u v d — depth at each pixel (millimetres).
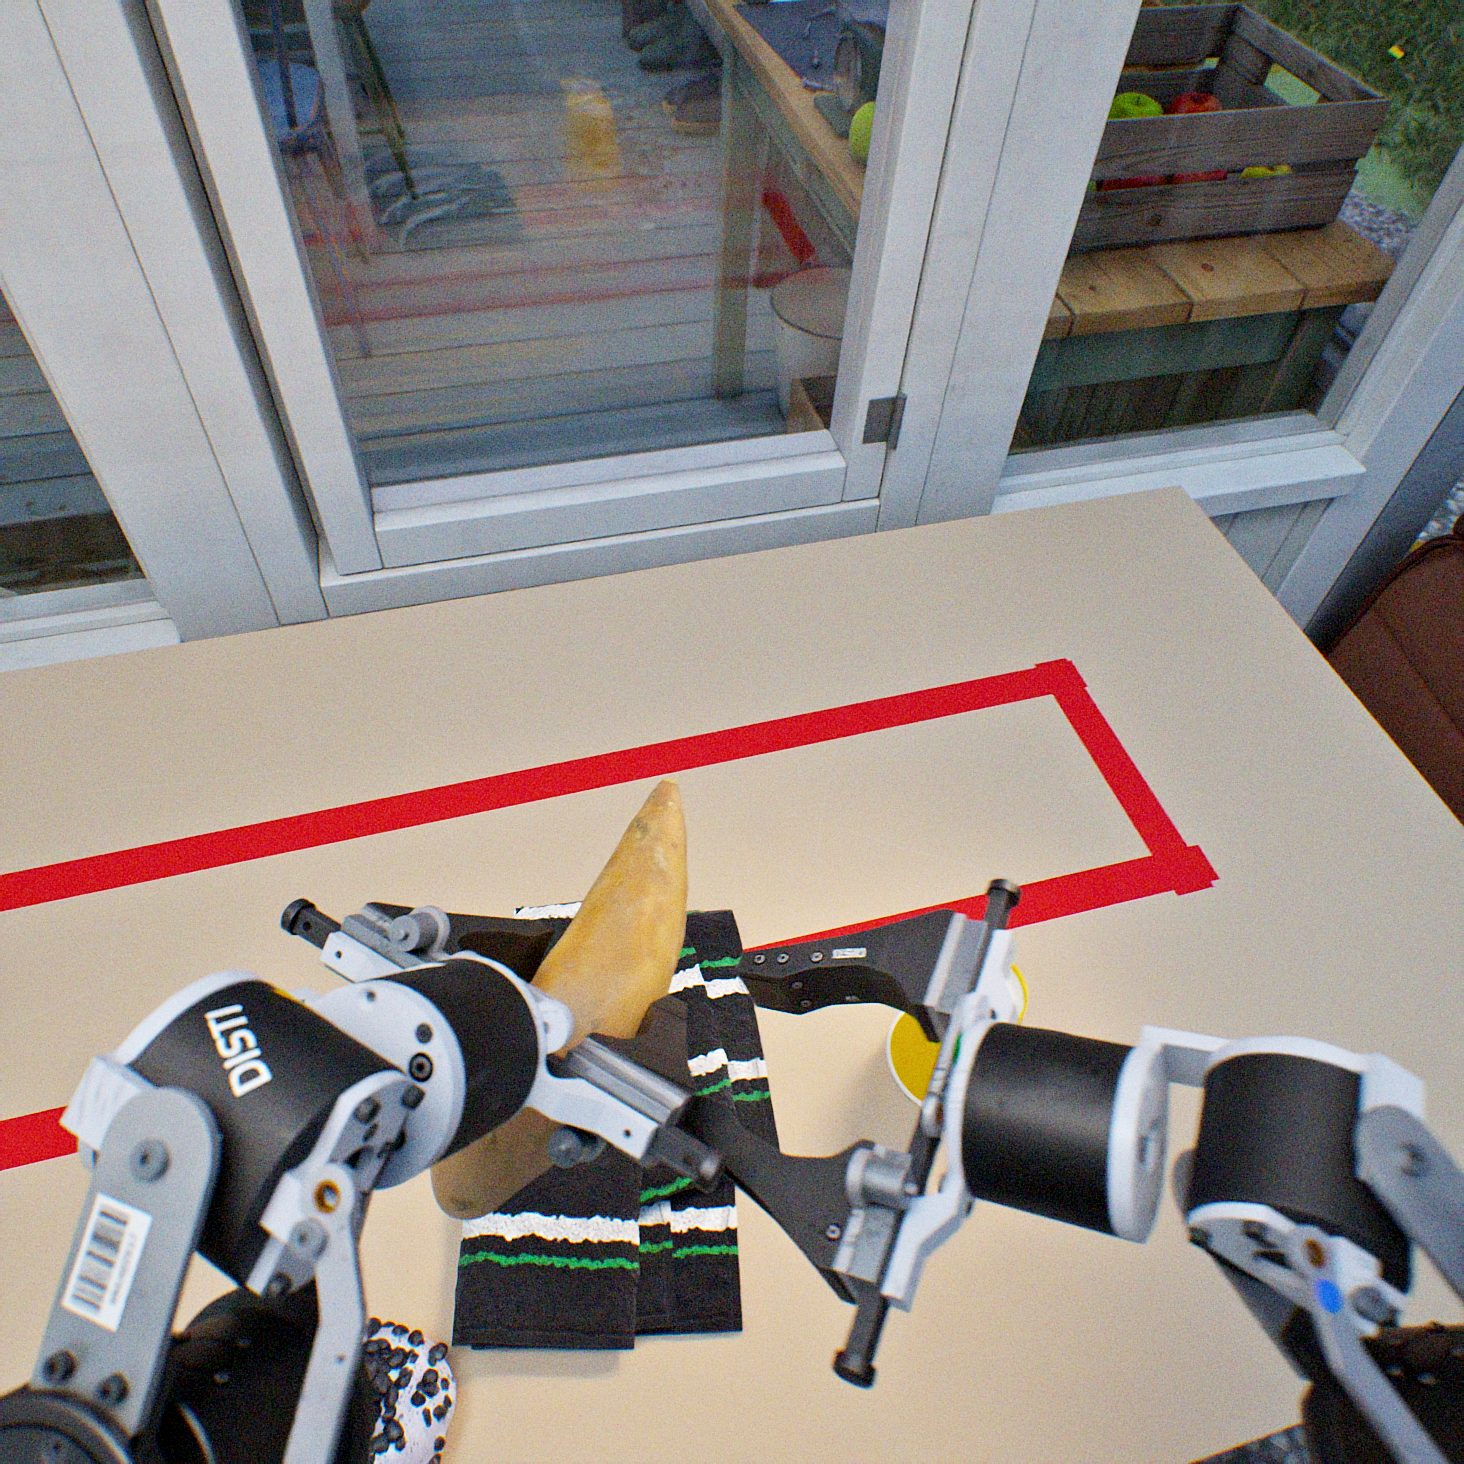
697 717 857
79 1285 231
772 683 884
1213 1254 318
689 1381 572
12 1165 624
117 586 1065
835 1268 328
